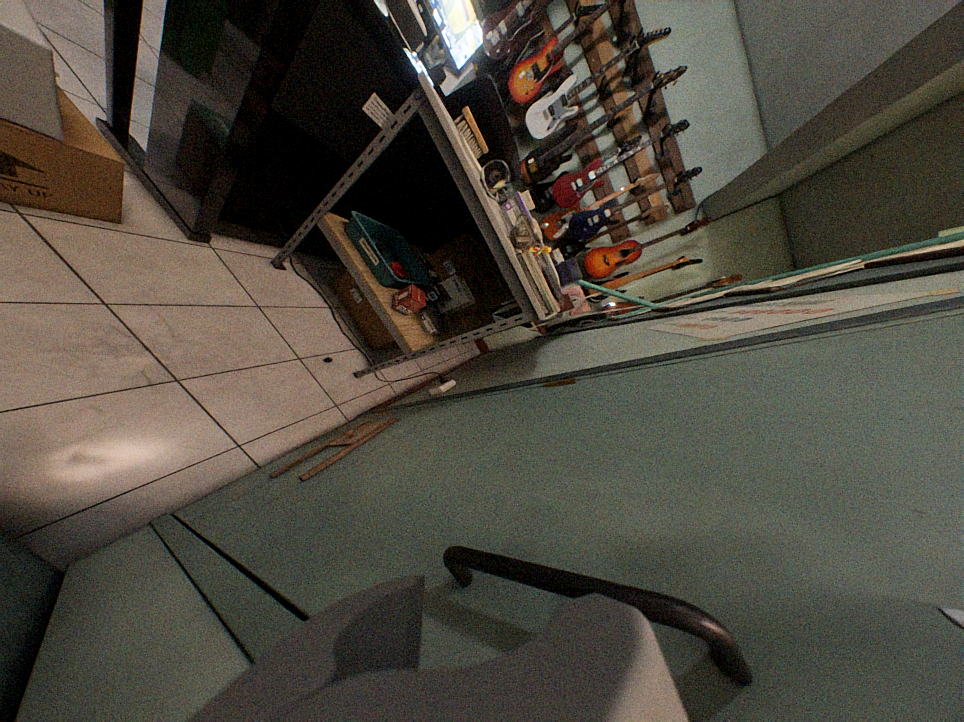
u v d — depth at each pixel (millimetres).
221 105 460
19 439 403
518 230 549
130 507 463
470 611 132
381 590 85
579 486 198
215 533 330
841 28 1101
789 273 1117
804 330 354
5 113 372
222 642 164
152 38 863
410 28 415
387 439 509
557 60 1646
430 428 488
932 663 76
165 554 319
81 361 482
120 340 533
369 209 977
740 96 1569
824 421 183
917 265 471
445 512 220
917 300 347
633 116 1779
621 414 294
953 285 359
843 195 1356
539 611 122
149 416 525
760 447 179
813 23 1174
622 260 2052
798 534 119
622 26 1562
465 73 1850
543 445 281
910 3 920
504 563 122
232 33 391
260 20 365
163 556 315
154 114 540
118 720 136
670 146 1772
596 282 2274
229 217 752
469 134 608
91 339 502
